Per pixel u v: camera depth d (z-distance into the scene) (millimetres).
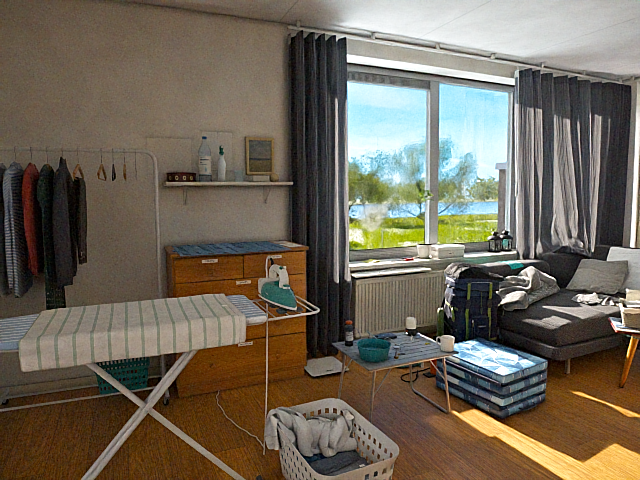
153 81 3006
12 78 2673
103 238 2962
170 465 2101
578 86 4582
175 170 3114
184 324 1439
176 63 3055
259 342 2974
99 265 2965
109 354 1338
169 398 2816
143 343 1376
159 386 1629
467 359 2730
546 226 4432
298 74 3270
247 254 2911
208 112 3171
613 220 4867
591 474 1977
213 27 3134
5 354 2778
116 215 2983
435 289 3952
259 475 1987
